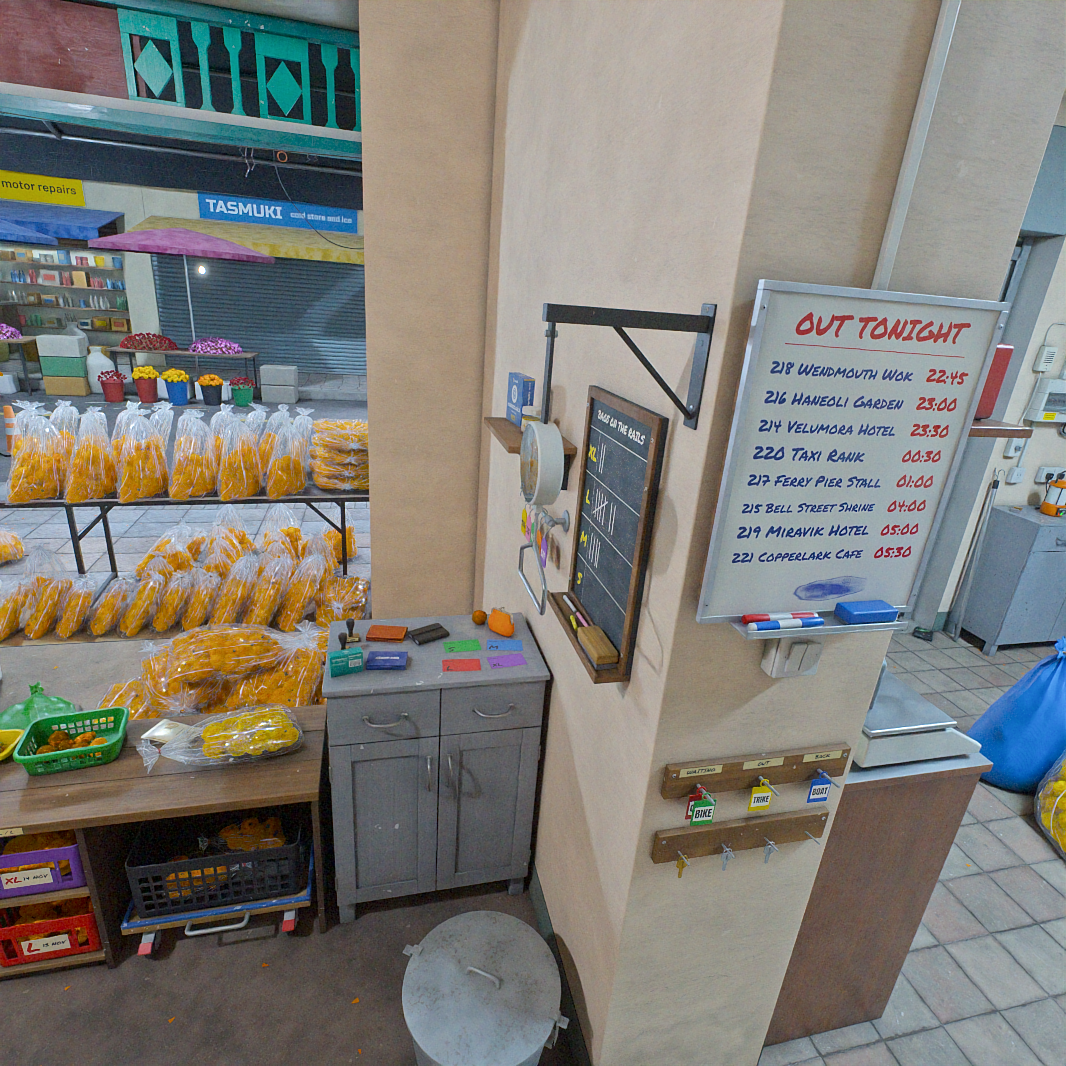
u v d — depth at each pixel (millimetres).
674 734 1119
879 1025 1754
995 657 3793
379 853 1829
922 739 1393
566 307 845
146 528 4673
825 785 1216
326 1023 1654
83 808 1569
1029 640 3812
